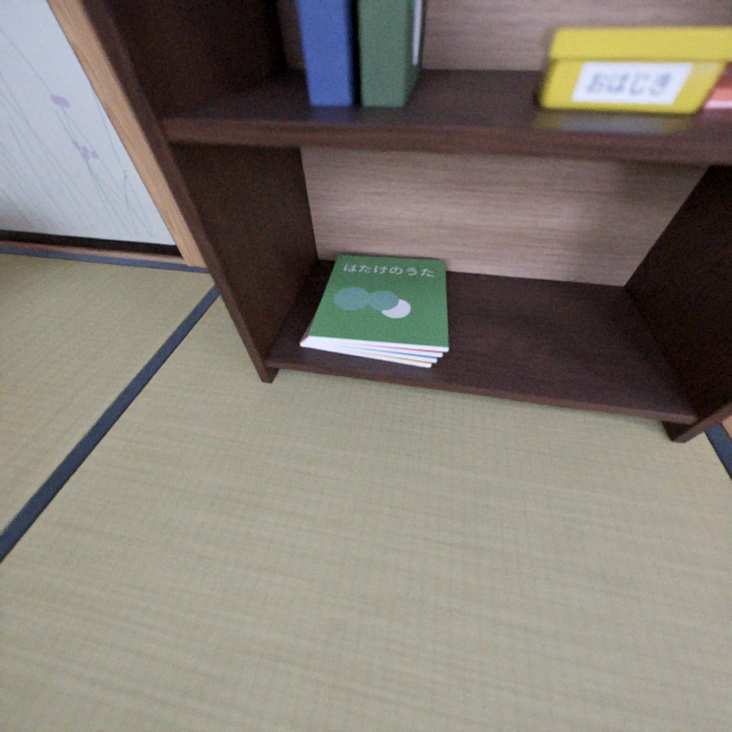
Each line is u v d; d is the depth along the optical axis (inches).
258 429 17.69
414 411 18.31
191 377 20.24
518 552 13.57
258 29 13.89
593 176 17.83
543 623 12.01
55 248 30.67
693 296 16.54
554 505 14.81
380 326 17.87
